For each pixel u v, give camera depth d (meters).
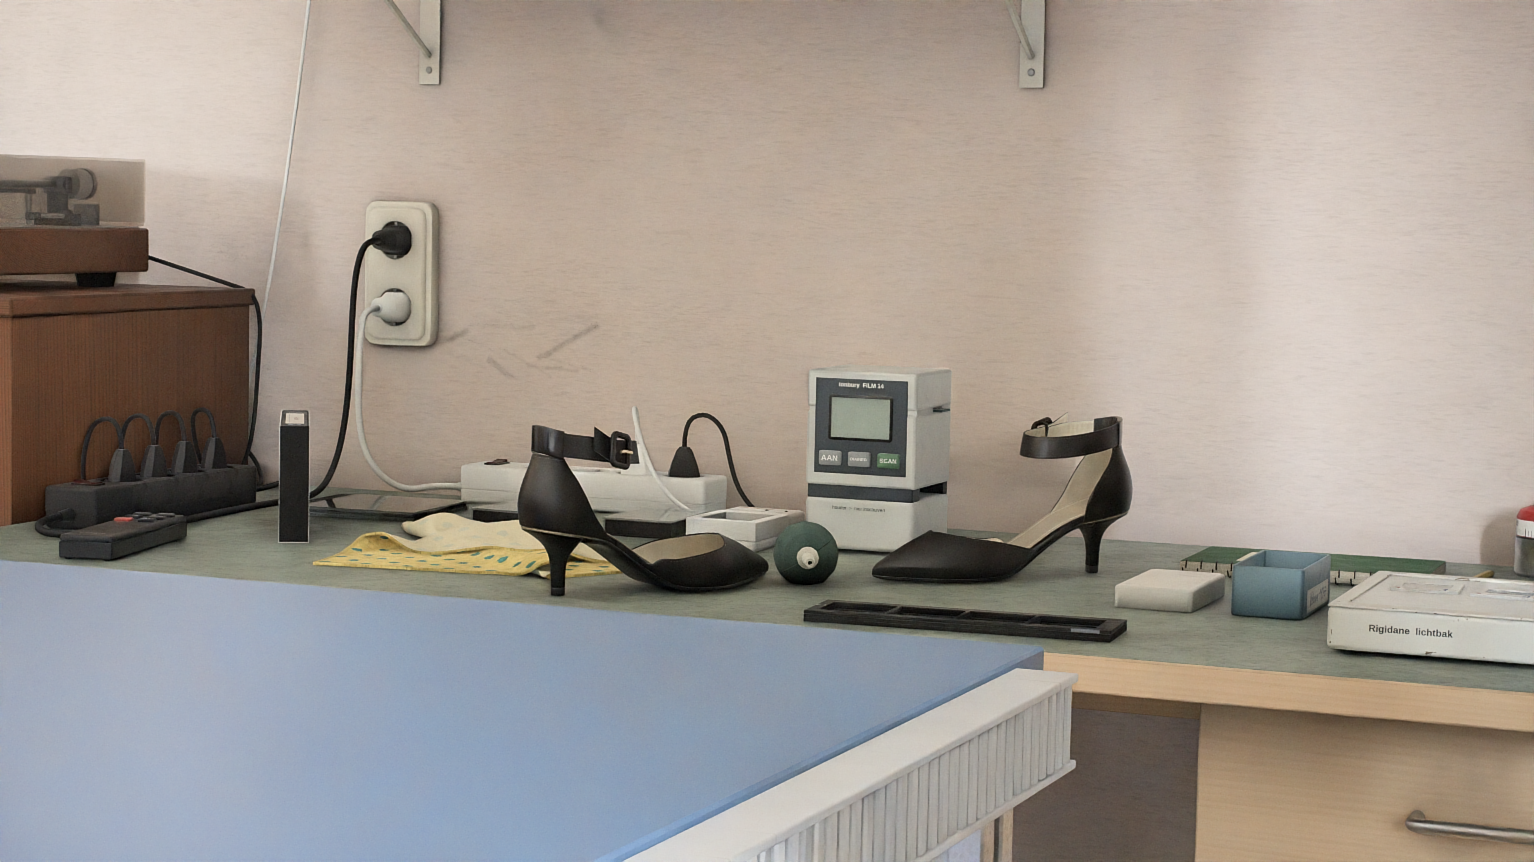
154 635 1.319
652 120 2.887
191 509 2.725
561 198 2.932
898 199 2.793
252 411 3.091
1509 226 2.573
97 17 3.132
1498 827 1.954
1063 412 2.744
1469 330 2.593
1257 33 2.648
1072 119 2.721
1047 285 2.741
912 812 1.082
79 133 3.151
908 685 1.228
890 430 2.524
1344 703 1.932
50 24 3.156
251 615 1.387
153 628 1.340
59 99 3.158
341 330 3.042
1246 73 2.654
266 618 1.379
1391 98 2.605
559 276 2.939
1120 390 2.721
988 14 2.745
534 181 2.942
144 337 2.847
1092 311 2.726
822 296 2.830
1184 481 2.703
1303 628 2.152
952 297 2.779
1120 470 2.426
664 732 1.108
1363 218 2.623
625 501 2.816
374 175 3.013
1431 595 2.100
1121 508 2.426
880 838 1.049
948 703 1.203
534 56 2.933
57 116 3.160
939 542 2.364
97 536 2.386
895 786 1.062
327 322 3.048
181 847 0.898
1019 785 1.213
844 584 2.342
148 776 1.004
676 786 1.007
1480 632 1.992
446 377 2.997
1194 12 2.669
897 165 2.791
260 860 0.883
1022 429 2.761
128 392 2.826
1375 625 2.020
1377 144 2.613
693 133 2.871
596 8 2.902
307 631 1.341
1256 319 2.667
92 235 2.907
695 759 1.056
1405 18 2.596
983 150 2.757
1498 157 2.573
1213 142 2.671
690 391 2.892
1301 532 2.664
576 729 1.110
